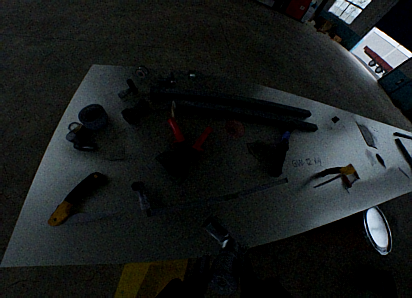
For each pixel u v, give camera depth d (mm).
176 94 663
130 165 497
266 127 772
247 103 777
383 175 972
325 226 1156
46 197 363
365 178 867
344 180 783
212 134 655
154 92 628
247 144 683
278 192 613
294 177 676
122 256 364
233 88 847
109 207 414
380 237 841
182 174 515
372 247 795
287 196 616
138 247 388
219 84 830
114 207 419
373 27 7493
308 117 959
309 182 690
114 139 516
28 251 292
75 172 424
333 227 1079
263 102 804
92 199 407
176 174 509
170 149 570
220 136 661
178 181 523
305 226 571
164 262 952
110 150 493
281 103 926
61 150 438
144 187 478
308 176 706
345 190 746
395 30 6387
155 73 740
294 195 629
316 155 800
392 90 6755
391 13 6460
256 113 741
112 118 555
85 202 397
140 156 523
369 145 1110
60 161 422
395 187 957
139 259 373
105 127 529
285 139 700
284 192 621
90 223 376
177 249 417
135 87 604
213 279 123
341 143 958
